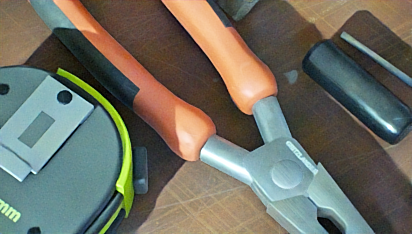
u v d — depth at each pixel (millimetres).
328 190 431
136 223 441
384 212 444
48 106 420
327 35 475
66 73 430
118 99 456
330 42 457
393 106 445
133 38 473
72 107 420
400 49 472
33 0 465
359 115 450
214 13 457
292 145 438
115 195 415
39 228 404
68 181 411
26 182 411
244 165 435
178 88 464
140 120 458
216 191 447
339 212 427
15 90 425
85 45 452
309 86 465
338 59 453
